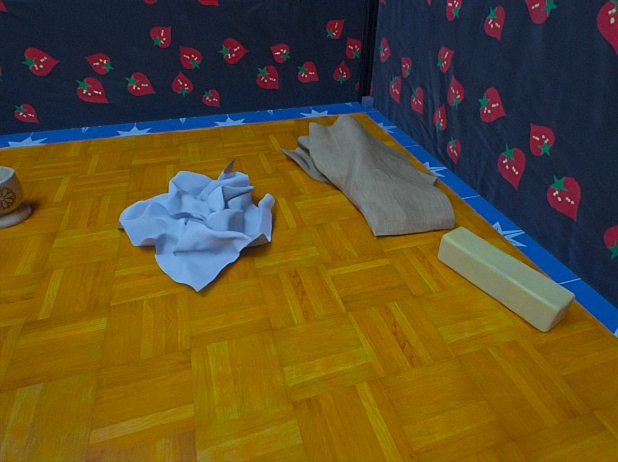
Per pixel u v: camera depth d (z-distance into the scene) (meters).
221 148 0.615
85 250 0.412
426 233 0.441
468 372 0.300
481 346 0.319
